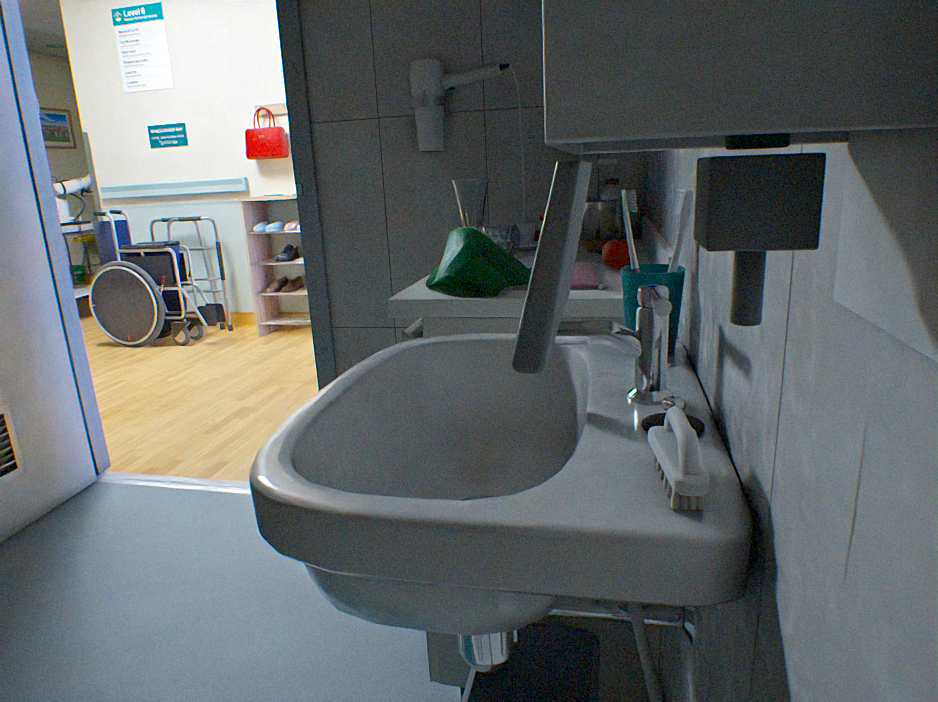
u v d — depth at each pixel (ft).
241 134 14.334
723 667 1.621
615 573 1.273
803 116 0.441
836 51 0.425
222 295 15.571
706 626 1.912
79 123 23.997
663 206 3.702
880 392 0.716
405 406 2.674
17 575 5.762
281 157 13.957
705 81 0.448
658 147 0.831
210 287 15.582
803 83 0.435
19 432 6.518
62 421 7.082
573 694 3.578
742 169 0.596
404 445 2.623
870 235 0.709
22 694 4.347
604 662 3.618
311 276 6.233
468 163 5.653
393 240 5.996
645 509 1.344
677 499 1.327
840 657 0.816
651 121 0.463
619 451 1.626
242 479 7.531
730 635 1.544
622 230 5.530
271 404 10.059
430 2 5.347
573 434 2.541
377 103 5.676
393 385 2.604
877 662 0.702
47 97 22.531
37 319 6.744
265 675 4.474
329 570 1.439
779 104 0.442
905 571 0.643
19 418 6.519
